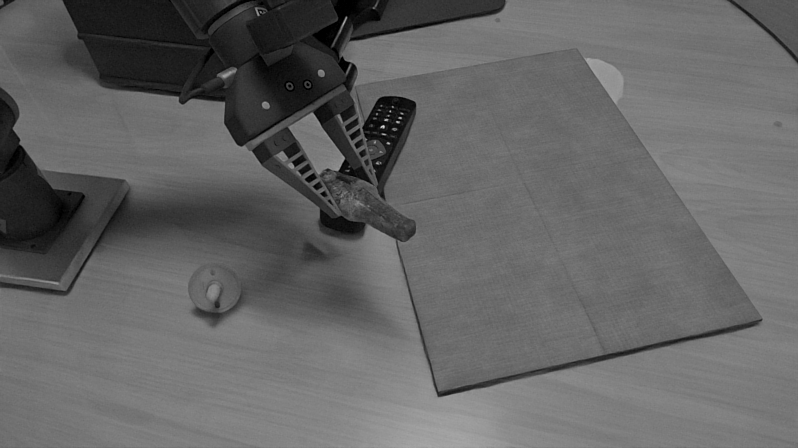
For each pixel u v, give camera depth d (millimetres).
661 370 526
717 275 571
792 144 689
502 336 541
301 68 448
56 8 943
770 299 565
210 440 505
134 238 645
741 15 850
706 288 563
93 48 763
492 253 598
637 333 537
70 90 811
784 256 594
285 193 676
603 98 736
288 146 447
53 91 811
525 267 586
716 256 584
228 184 689
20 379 548
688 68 782
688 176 666
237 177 695
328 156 710
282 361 547
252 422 513
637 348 531
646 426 496
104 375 547
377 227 452
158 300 595
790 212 628
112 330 576
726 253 600
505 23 864
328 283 598
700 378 520
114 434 512
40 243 612
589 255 592
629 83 769
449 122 721
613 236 605
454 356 531
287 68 441
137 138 745
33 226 607
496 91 753
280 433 506
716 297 556
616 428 496
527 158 678
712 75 772
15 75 838
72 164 721
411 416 510
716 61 789
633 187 644
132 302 595
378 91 763
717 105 736
